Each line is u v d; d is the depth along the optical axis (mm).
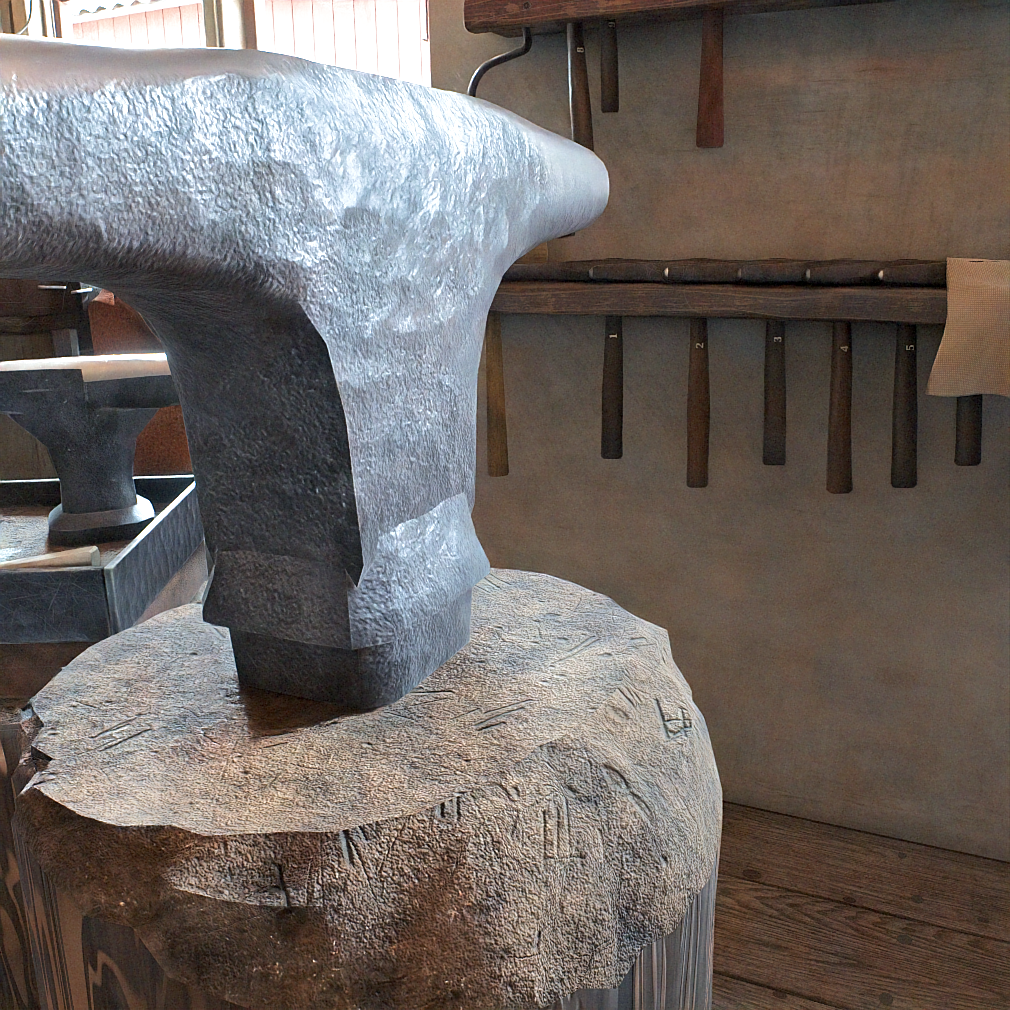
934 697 1462
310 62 381
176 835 369
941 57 1256
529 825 388
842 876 1455
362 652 449
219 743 434
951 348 1190
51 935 383
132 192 306
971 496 1372
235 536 455
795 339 1423
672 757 453
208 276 348
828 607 1498
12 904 708
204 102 329
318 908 347
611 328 1428
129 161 303
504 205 530
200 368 420
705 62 1286
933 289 1202
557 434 1622
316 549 438
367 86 413
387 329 430
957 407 1249
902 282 1210
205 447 445
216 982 349
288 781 401
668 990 421
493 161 511
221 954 353
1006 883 1426
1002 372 1194
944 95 1266
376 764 415
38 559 763
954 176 1284
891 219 1330
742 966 1282
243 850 362
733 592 1558
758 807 1631
